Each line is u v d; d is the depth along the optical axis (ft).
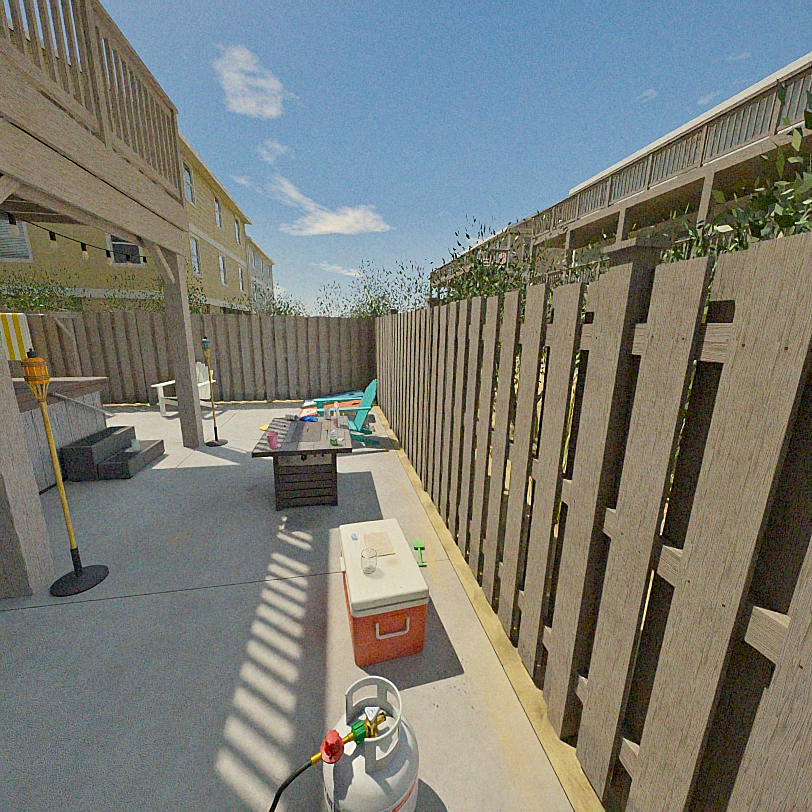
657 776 3.222
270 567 7.847
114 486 11.568
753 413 2.409
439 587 7.336
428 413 10.953
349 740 3.508
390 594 5.399
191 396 14.981
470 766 4.343
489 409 6.555
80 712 4.861
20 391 10.430
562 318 4.395
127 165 9.952
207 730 4.676
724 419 2.590
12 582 6.775
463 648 5.947
